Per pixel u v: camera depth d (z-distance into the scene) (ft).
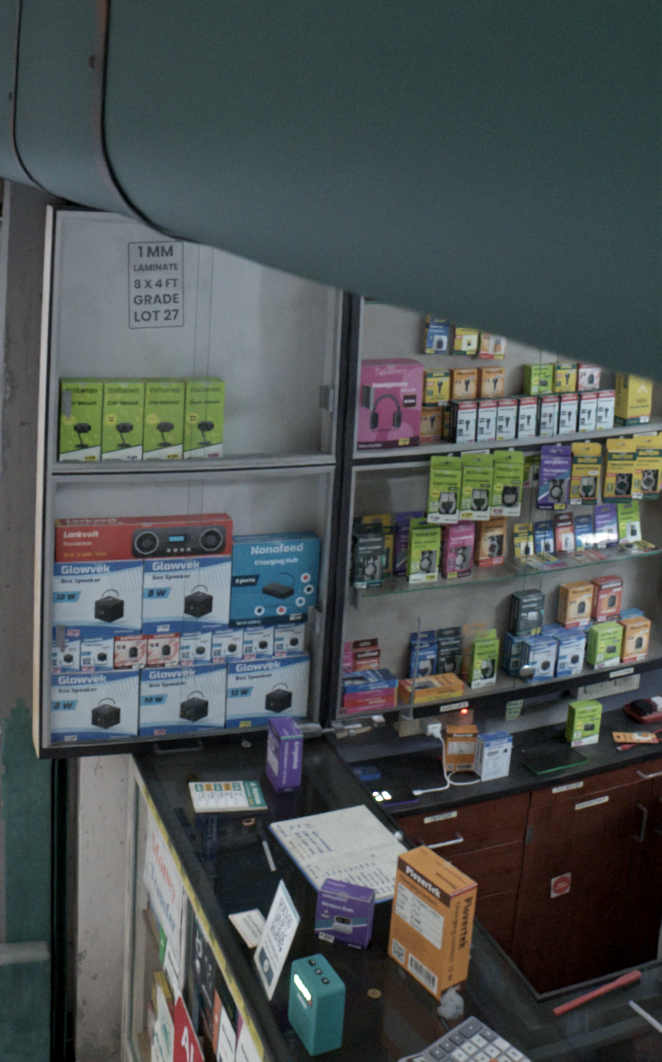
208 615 7.412
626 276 0.649
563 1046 4.221
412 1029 4.347
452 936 4.599
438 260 0.915
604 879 7.641
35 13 3.470
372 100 0.968
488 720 8.351
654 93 0.592
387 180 0.950
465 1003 4.513
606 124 0.635
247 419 7.850
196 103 1.559
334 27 1.070
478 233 0.813
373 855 5.836
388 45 0.942
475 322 0.970
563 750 7.969
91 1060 6.925
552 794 7.578
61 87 2.805
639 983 4.582
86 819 7.195
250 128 1.317
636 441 8.286
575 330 0.766
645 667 8.279
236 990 4.722
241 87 1.357
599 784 7.704
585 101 0.656
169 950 6.044
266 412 7.896
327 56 1.082
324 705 7.468
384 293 1.158
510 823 7.452
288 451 7.907
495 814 7.424
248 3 1.358
